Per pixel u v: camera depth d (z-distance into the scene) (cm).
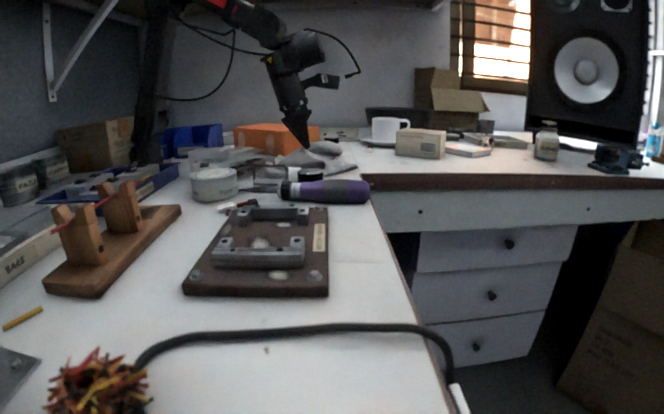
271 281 23.7
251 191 45.2
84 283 21.7
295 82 56.9
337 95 131.9
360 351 18.3
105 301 22.1
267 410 14.2
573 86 85.2
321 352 18.3
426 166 64.0
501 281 85.2
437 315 88.9
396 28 121.2
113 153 71.5
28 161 63.5
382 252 30.2
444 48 124.1
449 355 19.5
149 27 54.1
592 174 59.9
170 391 14.8
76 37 76.7
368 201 44.0
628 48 66.5
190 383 15.6
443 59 125.9
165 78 61.0
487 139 82.5
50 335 17.5
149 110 61.1
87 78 85.8
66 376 11.6
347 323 19.6
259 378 16.3
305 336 19.6
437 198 61.8
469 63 133.1
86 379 12.8
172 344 17.9
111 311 21.0
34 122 64.9
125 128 75.7
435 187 59.7
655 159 80.4
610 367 71.5
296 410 14.3
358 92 131.5
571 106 85.9
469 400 93.4
